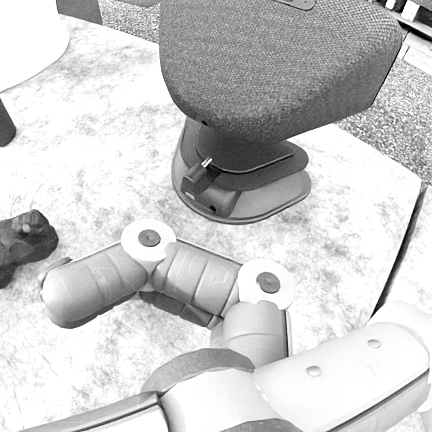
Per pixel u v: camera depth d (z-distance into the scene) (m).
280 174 0.202
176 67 0.145
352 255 0.214
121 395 0.163
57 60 0.329
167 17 0.141
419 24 2.309
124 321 0.186
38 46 0.291
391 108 1.770
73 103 0.284
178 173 0.234
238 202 0.217
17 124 0.271
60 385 0.163
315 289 0.201
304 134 0.269
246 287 0.070
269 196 0.223
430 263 0.212
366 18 0.107
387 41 0.110
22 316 0.182
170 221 0.221
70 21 0.391
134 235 0.073
